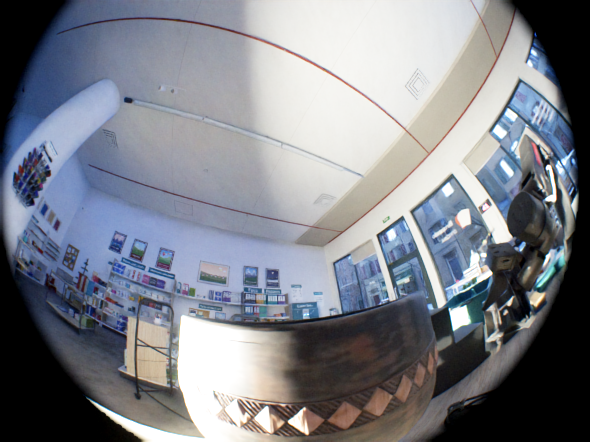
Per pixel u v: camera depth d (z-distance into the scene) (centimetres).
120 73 172.8
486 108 197.9
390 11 147.6
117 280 255.8
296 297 511.9
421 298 7.6
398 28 168.1
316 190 450.3
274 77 243.4
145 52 165.5
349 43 201.5
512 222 8.7
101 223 329.3
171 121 274.0
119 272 272.1
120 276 284.1
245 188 426.6
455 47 158.6
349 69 234.8
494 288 10.9
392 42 189.9
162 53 178.1
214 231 545.4
